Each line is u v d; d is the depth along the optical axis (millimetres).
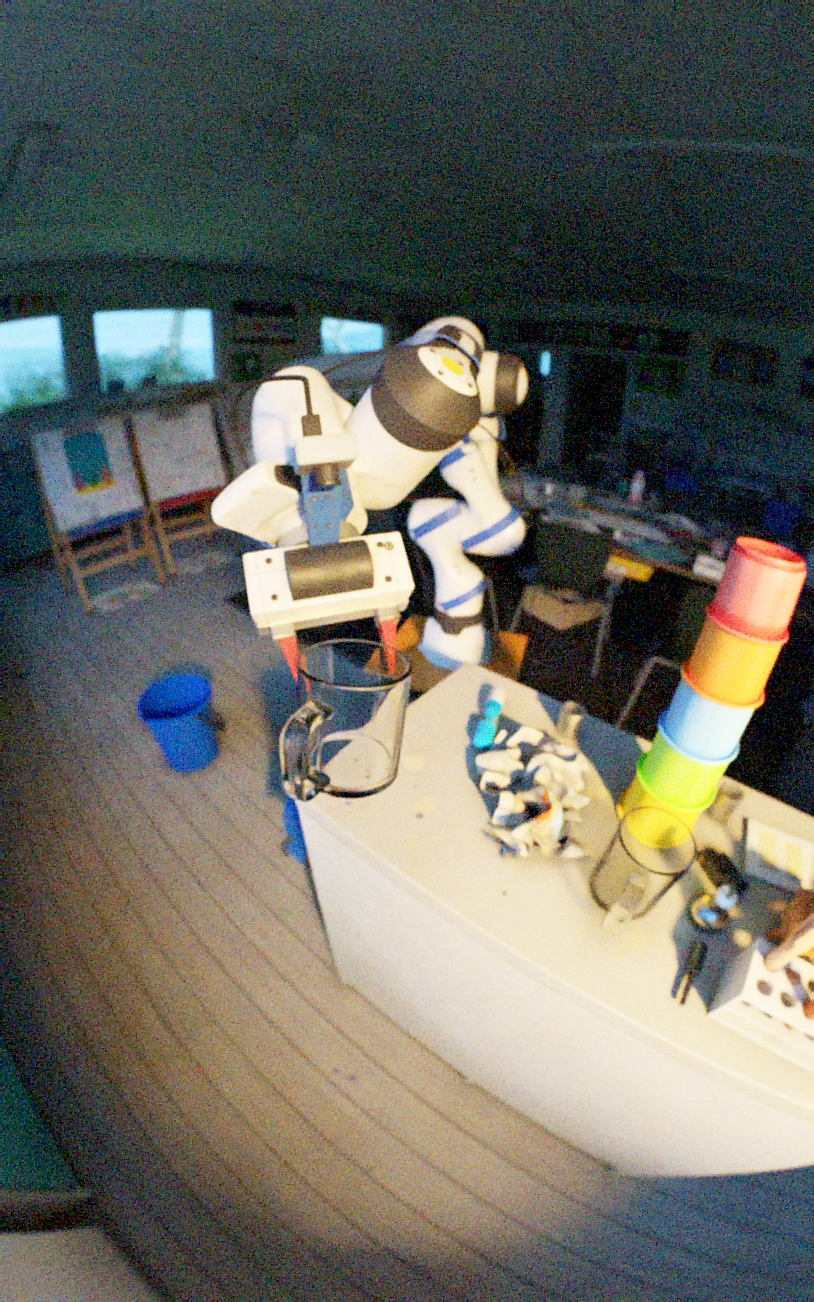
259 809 1401
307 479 278
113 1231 379
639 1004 309
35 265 2607
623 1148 438
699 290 3601
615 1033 319
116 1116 602
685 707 387
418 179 2213
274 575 328
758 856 417
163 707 1567
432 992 561
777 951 262
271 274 4470
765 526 3388
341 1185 552
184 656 2166
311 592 323
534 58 878
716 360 4474
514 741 579
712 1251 314
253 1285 345
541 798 470
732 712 350
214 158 1723
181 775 1505
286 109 1324
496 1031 487
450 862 452
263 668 2089
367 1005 901
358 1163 594
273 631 334
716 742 370
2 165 1086
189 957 966
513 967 380
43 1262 192
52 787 1396
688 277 3307
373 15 684
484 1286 359
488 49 861
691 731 383
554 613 2450
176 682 1567
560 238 3062
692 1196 442
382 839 476
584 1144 527
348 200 2522
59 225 2059
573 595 2849
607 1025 322
